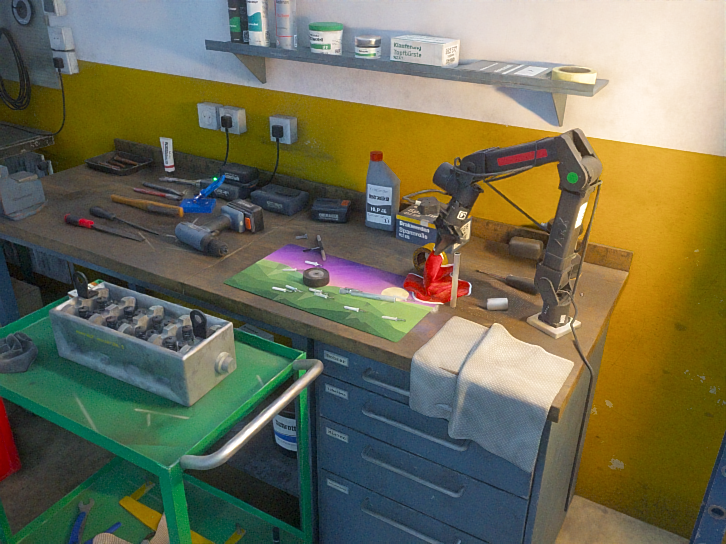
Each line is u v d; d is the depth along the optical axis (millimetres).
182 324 1508
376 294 1679
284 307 1650
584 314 1636
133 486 2034
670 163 1717
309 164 2303
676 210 1755
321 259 1882
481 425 1422
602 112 1751
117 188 2367
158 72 2489
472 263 1875
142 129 2654
